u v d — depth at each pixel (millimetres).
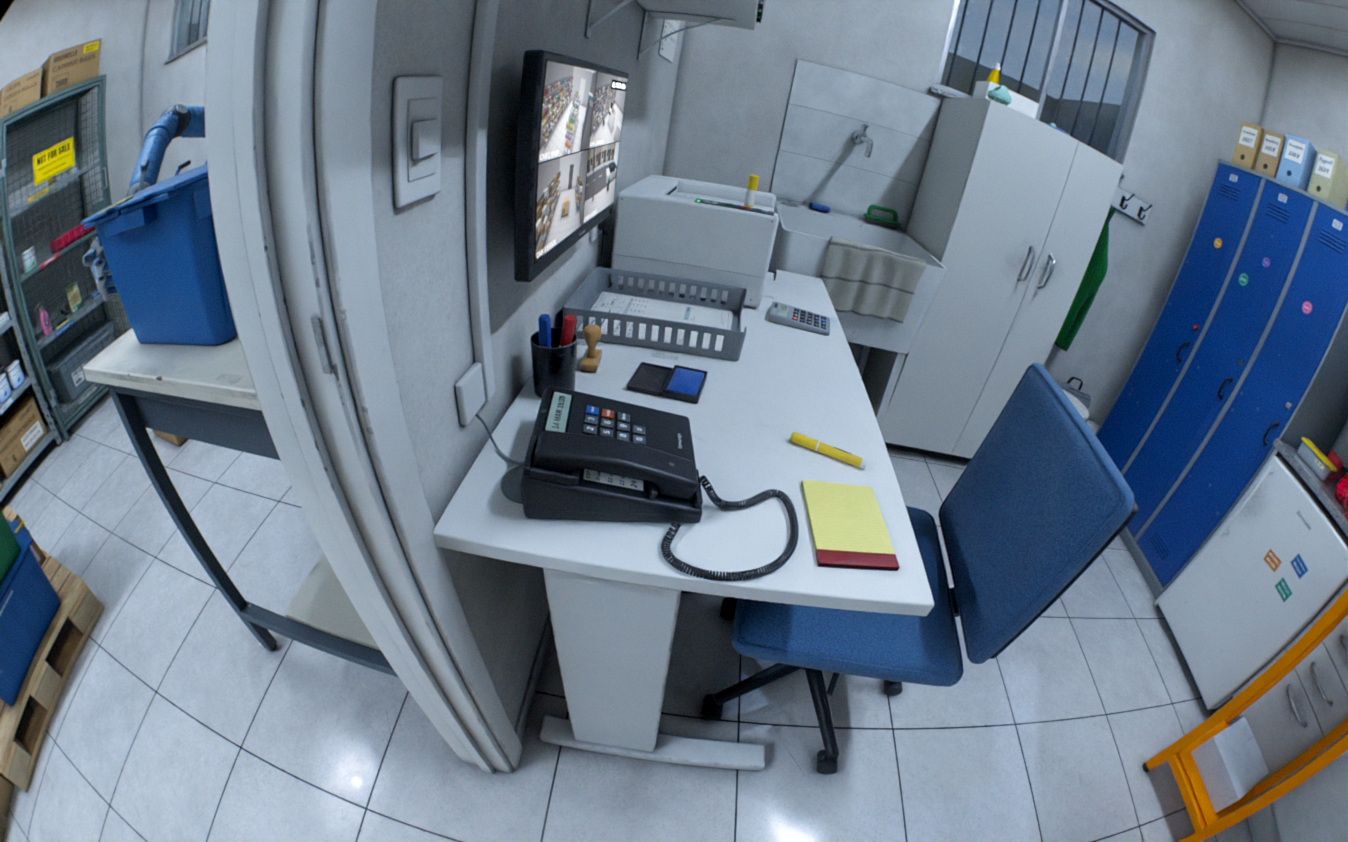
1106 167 1278
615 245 1104
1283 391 1093
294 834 665
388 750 904
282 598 1103
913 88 1570
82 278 1199
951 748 1146
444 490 576
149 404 511
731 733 1127
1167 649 1467
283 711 873
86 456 1155
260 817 654
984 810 1006
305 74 188
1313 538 890
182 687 779
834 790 1039
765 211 1048
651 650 729
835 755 1041
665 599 645
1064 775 1078
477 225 493
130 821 427
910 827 972
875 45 1473
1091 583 1709
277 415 358
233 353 473
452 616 606
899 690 1235
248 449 564
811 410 868
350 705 954
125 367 407
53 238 840
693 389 830
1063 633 1494
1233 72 1083
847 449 795
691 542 594
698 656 1282
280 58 172
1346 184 661
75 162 781
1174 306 1682
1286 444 1090
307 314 297
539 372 734
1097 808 987
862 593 573
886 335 1669
